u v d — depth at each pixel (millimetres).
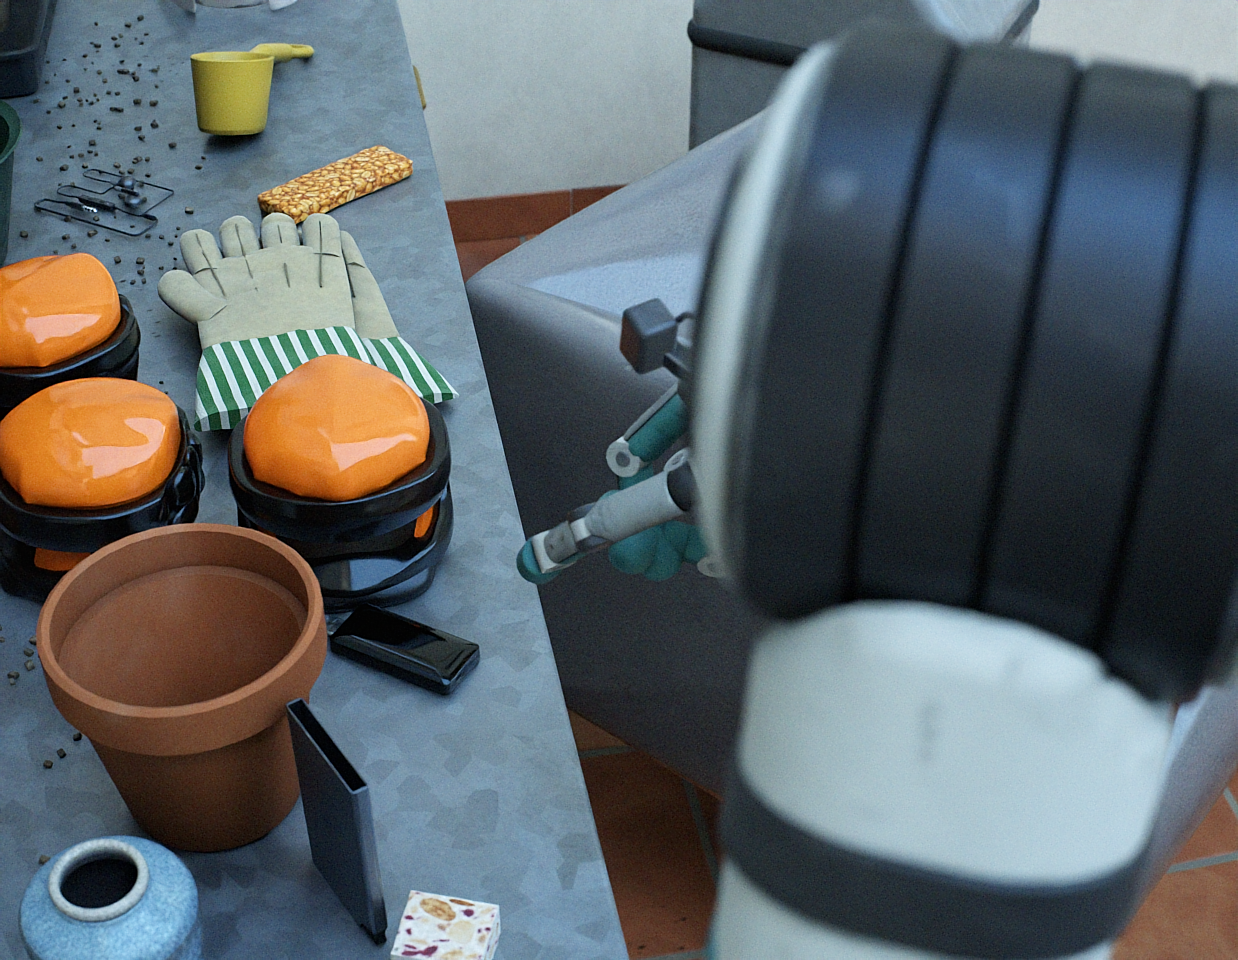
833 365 242
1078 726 254
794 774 273
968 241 238
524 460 1518
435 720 880
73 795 834
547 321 1434
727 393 252
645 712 1584
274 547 804
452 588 960
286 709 741
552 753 863
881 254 240
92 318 1019
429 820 827
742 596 275
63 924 679
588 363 1412
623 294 1530
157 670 837
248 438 928
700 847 1917
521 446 1512
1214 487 230
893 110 248
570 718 2074
